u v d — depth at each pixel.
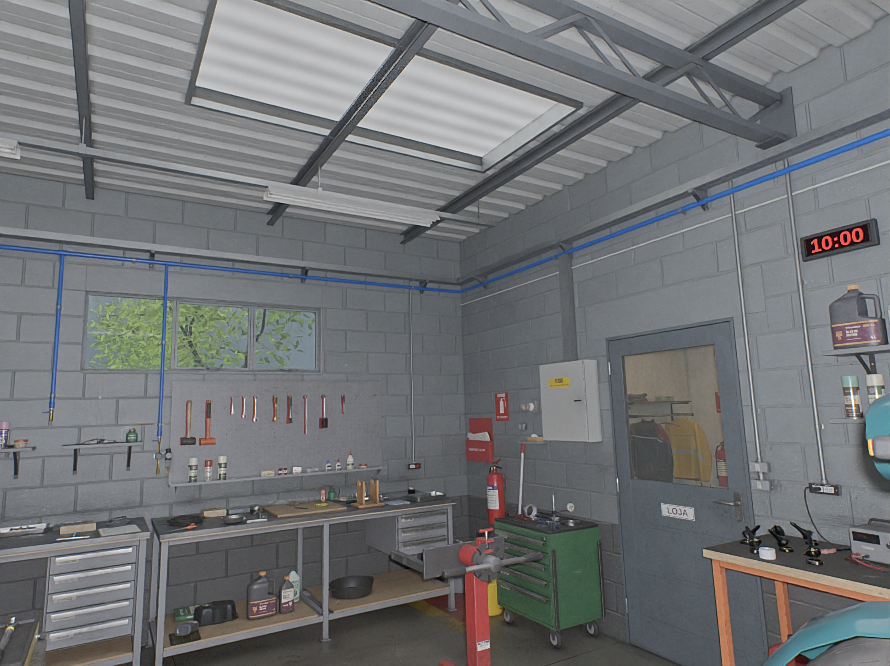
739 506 3.266
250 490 4.655
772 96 3.119
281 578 4.686
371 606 4.307
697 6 2.602
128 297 4.445
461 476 5.679
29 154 3.868
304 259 5.154
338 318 5.243
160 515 4.308
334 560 4.925
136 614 3.595
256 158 3.966
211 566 4.436
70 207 4.285
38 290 4.115
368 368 5.329
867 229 2.753
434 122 3.768
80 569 3.487
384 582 4.826
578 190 4.530
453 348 5.836
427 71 3.209
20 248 4.049
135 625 3.585
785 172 3.088
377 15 2.591
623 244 4.101
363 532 5.089
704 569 3.442
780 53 2.972
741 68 3.095
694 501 3.518
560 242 4.497
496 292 5.430
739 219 3.353
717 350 3.430
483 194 4.469
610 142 3.936
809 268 3.007
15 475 3.906
